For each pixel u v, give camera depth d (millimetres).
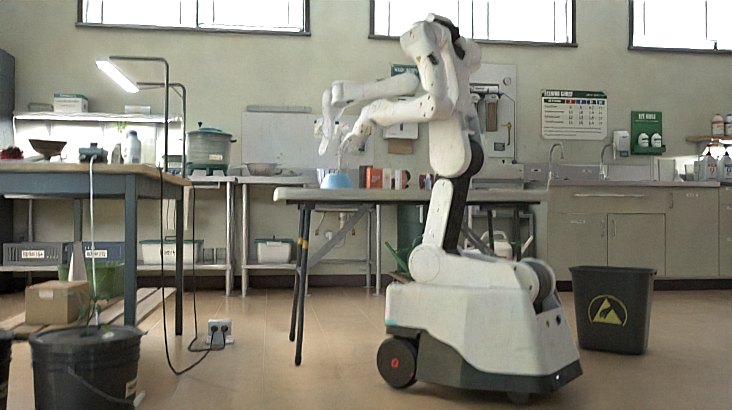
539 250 5342
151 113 5387
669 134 6028
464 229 3102
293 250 5536
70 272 2621
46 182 2171
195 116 5436
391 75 5670
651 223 5301
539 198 2846
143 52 5383
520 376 2135
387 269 5647
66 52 5299
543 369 2127
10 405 2153
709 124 6085
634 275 2931
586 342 3063
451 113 2296
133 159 2459
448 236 2489
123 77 3073
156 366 2699
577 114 5897
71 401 1829
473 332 2197
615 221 5258
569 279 5220
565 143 5886
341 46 5612
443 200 2472
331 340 3257
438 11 5805
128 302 2196
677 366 2742
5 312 4092
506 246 5224
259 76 5513
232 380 2482
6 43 5236
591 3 5935
